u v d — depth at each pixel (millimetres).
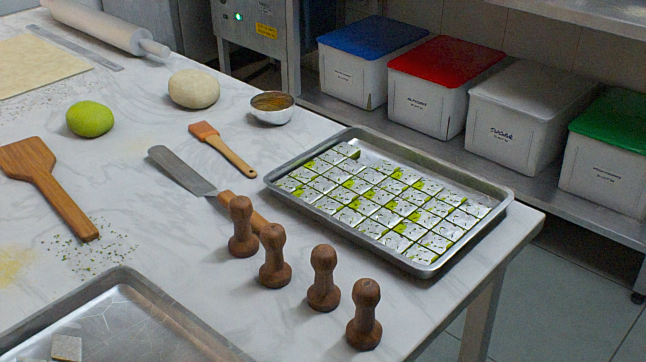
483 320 1035
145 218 932
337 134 1077
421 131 2407
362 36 2588
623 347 1825
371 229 876
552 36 2413
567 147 2012
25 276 829
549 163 2220
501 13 2516
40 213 942
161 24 2996
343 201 931
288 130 1148
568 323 1901
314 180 977
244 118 1186
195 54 3104
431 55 2427
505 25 2527
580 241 2219
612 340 1846
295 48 2546
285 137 1128
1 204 960
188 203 963
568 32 2364
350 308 782
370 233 870
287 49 2565
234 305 786
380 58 2449
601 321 1908
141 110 1212
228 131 1145
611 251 2175
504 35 2549
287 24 2502
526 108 2068
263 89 3212
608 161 1936
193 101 1193
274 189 943
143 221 926
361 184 966
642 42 2201
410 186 969
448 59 2396
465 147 2301
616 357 1794
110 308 776
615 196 1975
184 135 1133
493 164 2228
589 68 2369
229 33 2934
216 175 1027
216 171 1036
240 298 796
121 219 930
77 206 935
